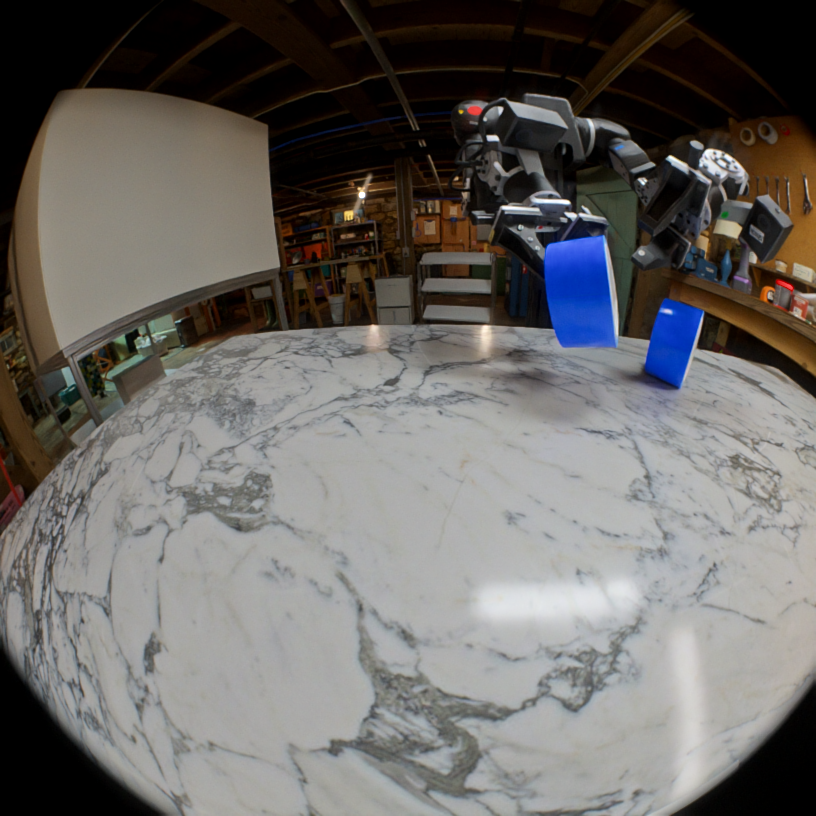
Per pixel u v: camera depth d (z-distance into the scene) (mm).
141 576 87
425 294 2792
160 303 731
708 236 1984
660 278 1875
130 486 144
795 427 139
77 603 51
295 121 1253
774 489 94
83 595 58
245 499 146
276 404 245
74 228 275
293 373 306
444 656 78
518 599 95
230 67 484
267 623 85
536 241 211
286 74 773
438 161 2551
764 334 431
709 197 120
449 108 1400
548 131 177
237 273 1114
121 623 59
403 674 72
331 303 3414
